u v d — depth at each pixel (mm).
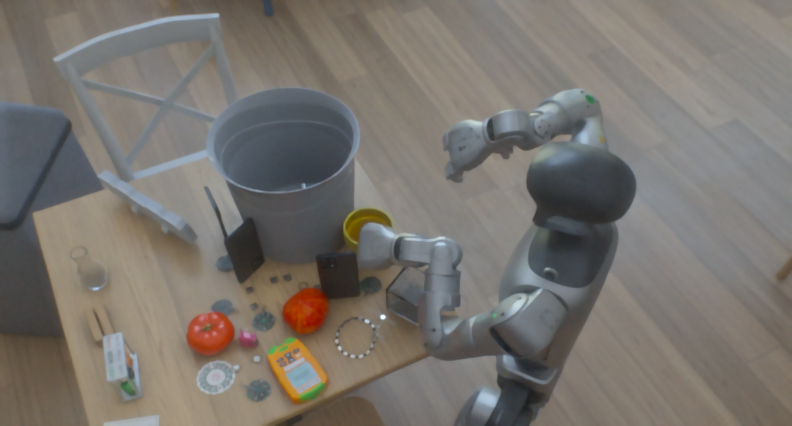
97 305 1530
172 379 1426
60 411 2170
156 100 2006
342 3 3325
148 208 1555
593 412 2136
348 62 3084
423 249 1248
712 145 2759
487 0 3319
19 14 3303
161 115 2034
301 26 3232
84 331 1494
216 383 1418
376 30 3207
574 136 1286
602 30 3175
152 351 1463
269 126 1561
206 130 2855
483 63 3064
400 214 2588
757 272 2417
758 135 2784
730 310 2333
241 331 1428
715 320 2312
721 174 2672
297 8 3308
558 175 980
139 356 1458
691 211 2573
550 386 1397
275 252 1555
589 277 1094
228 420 1374
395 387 2191
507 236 2521
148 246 1619
